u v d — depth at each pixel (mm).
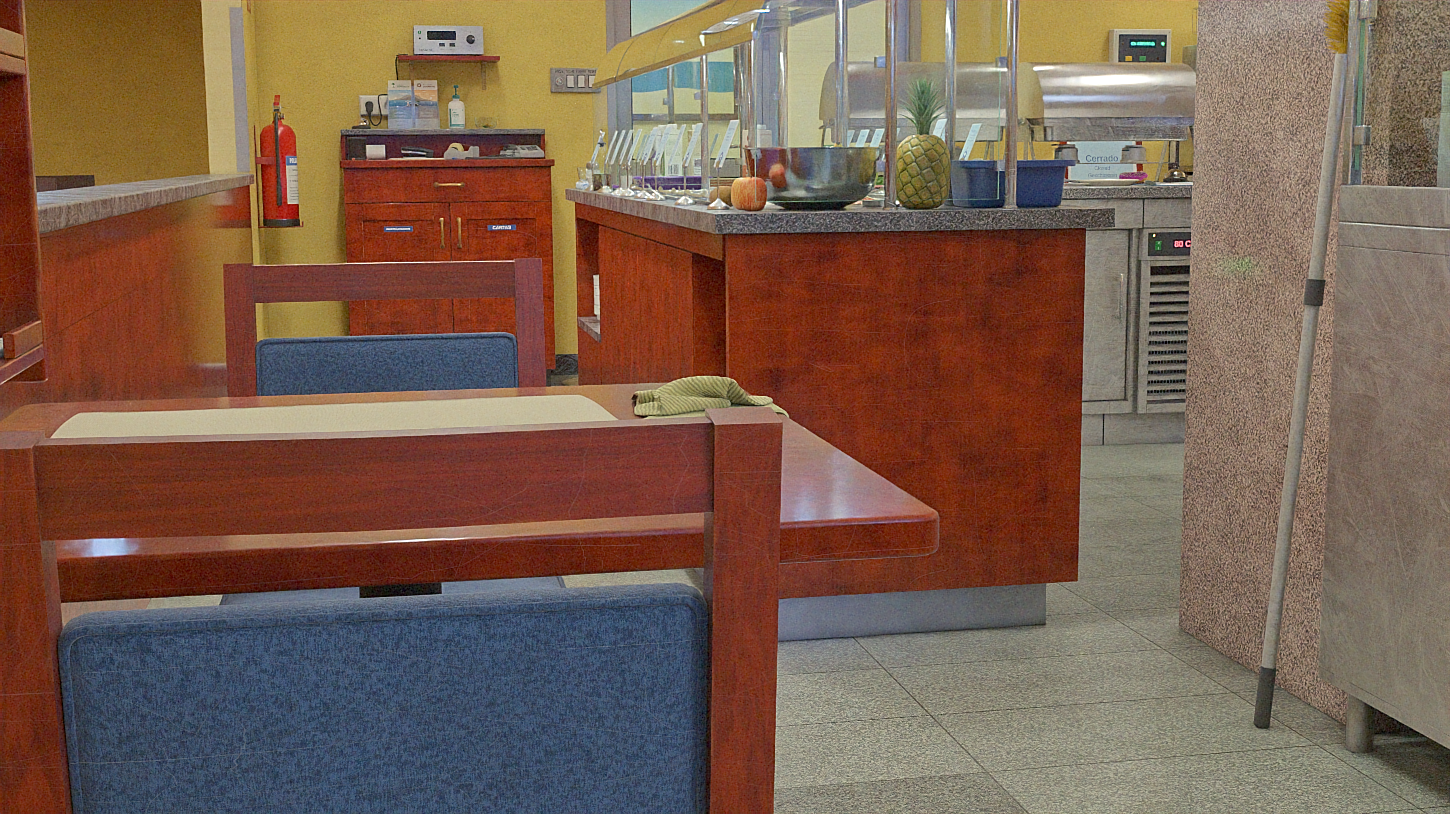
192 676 893
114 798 904
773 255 3488
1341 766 2882
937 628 3707
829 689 3314
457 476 880
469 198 7380
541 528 1252
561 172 7940
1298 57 3155
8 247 1288
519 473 888
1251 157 3337
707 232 3647
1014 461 3656
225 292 2226
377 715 919
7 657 867
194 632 892
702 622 940
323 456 867
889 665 3466
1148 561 4330
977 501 3652
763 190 3552
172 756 901
